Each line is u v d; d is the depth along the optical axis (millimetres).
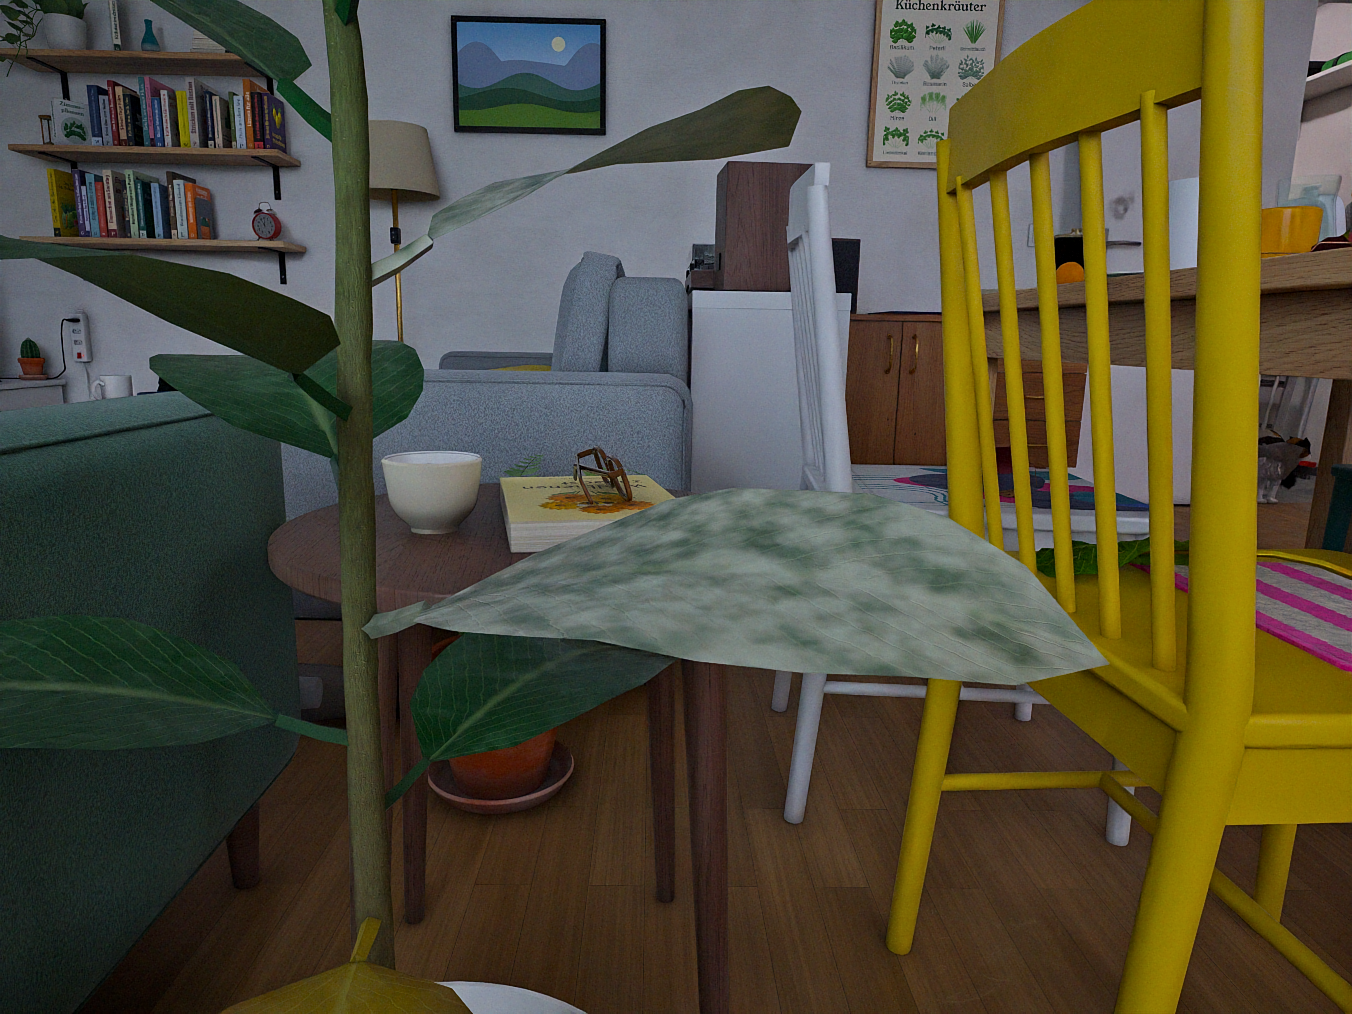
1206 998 899
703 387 1984
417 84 3396
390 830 672
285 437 358
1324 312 789
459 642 474
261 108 3228
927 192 3502
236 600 877
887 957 950
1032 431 3269
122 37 3349
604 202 3493
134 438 723
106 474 671
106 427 702
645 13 3356
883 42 3372
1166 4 479
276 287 3543
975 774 932
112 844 685
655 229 3517
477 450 1520
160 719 314
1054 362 652
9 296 3536
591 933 980
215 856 1111
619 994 890
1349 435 1667
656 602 259
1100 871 1112
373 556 339
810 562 288
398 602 571
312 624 1993
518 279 3549
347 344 316
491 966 926
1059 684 685
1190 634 512
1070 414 3258
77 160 3402
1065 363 3220
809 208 1054
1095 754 1429
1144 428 3557
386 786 659
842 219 3519
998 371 3223
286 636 1005
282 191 3469
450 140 3439
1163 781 557
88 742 284
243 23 341
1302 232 1126
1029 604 270
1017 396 722
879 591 270
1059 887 1078
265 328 259
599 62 3373
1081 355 1235
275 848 1130
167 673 348
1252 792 522
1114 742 610
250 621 909
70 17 3182
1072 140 582
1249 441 471
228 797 868
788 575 280
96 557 655
